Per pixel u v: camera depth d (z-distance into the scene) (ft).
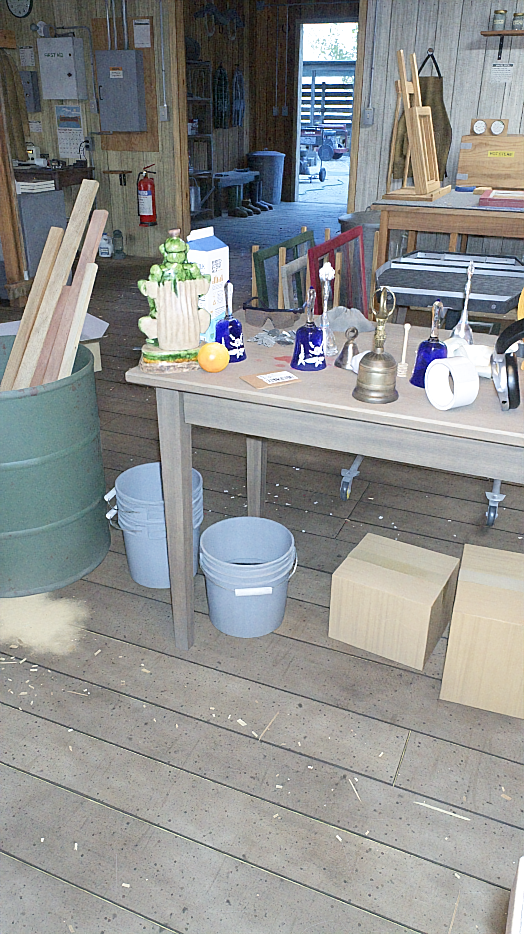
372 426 4.695
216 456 9.641
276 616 6.376
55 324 7.332
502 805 4.853
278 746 5.292
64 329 7.259
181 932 4.092
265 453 7.023
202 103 27.987
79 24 20.085
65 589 6.975
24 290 16.287
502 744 5.318
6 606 6.708
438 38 16.873
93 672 5.959
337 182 44.410
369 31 17.371
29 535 6.595
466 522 8.158
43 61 20.411
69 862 4.464
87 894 4.284
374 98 17.920
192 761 5.157
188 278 4.857
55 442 6.402
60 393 6.287
